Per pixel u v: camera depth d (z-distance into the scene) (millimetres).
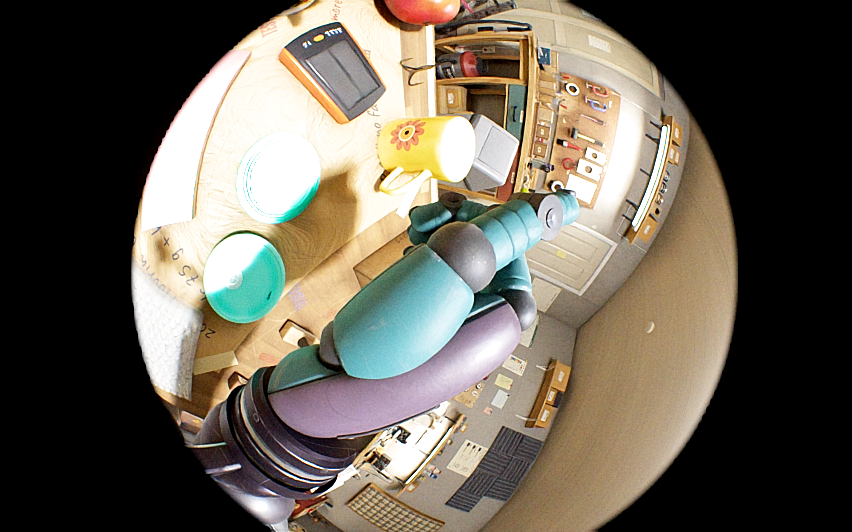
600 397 965
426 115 224
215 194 62
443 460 1285
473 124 730
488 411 1669
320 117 112
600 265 1532
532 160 1143
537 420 1346
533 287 2370
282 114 79
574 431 976
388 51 104
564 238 1688
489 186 916
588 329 1923
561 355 2038
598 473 321
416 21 63
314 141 124
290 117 88
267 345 155
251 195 89
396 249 279
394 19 60
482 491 940
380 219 259
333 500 693
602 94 496
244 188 82
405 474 1148
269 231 127
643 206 706
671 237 621
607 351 1257
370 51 90
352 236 227
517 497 746
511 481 981
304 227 161
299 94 78
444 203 84
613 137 721
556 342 2185
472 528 518
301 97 82
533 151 966
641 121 401
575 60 409
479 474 1103
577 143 996
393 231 295
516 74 844
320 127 120
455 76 878
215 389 74
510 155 800
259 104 54
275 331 164
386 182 209
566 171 1234
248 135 64
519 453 1229
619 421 548
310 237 173
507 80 650
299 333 180
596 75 403
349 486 923
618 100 435
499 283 62
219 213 73
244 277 103
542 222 51
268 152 81
